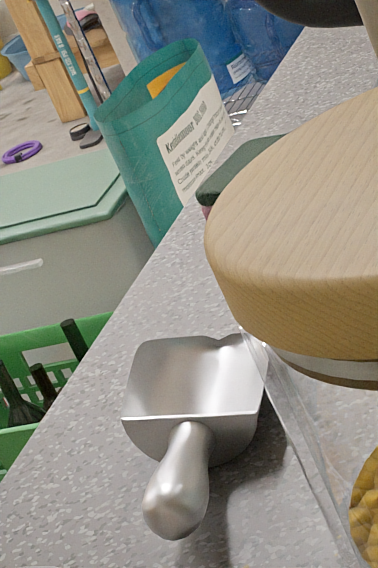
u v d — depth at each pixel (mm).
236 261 249
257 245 252
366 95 301
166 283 717
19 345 2408
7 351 2423
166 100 2190
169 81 2222
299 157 283
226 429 532
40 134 4507
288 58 984
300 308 234
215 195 713
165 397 580
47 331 2376
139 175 2180
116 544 520
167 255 749
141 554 508
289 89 921
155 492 482
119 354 664
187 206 802
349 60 927
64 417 628
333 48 965
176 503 477
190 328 659
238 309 254
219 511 514
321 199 260
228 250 255
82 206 2312
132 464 568
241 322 257
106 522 537
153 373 588
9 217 2407
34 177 2555
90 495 559
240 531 497
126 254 3304
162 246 763
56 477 583
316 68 939
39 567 320
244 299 247
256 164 289
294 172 277
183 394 585
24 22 4366
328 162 275
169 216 2208
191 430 527
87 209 2304
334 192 260
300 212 258
